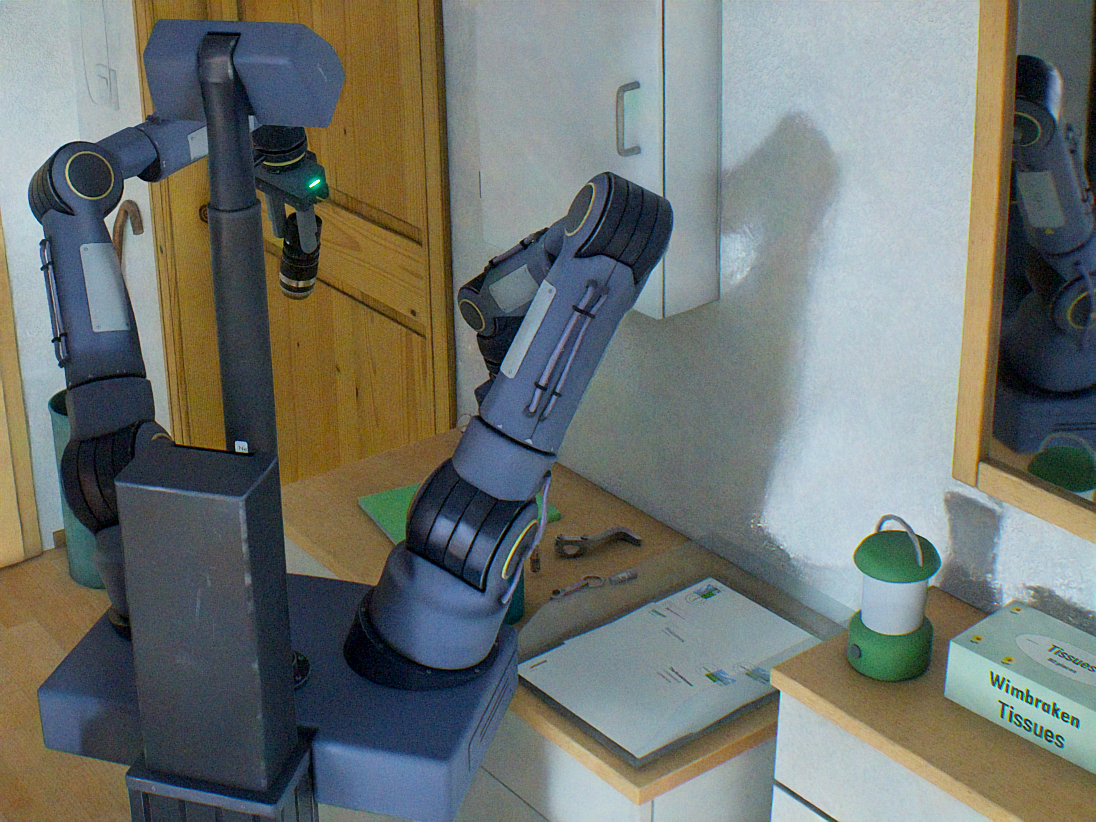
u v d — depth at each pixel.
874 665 1.839
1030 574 1.880
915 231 1.945
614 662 2.113
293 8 3.277
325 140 3.272
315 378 3.490
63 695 1.915
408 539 1.868
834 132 2.026
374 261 3.202
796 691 1.857
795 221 2.110
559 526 2.452
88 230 2.083
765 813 2.039
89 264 2.067
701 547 2.367
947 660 1.863
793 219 2.112
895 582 1.801
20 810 3.243
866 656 1.844
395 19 2.991
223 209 1.752
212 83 1.719
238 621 1.700
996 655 1.746
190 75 1.742
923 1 1.872
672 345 2.355
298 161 2.347
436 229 2.773
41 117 3.917
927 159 1.910
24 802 3.266
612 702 2.043
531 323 1.847
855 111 1.991
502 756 2.153
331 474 2.645
